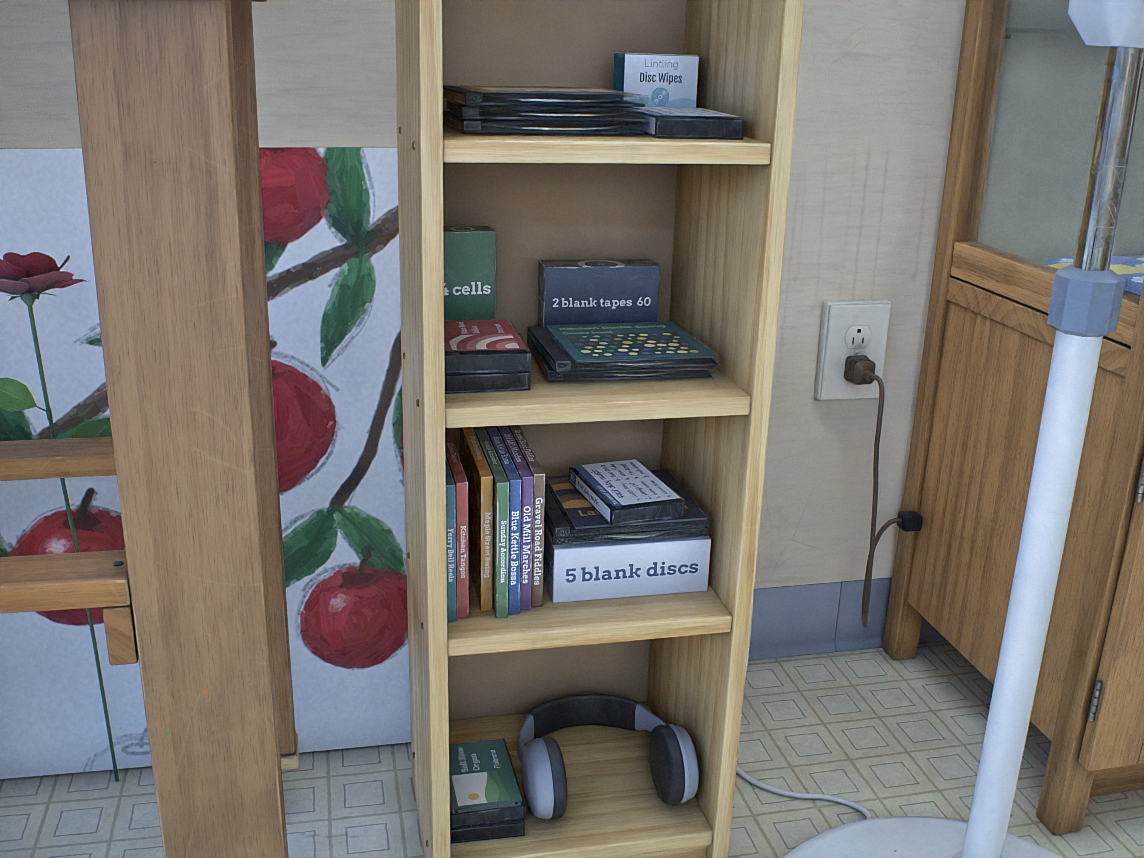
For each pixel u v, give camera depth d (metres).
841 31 1.248
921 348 1.402
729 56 0.925
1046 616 0.860
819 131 1.281
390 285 1.198
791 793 1.216
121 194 0.670
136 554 0.746
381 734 1.281
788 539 1.452
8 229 1.107
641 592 1.008
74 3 0.630
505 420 0.875
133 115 0.657
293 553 1.225
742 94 0.901
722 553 0.999
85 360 1.144
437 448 0.866
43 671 1.188
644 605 0.994
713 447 1.010
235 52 0.904
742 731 1.334
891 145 1.305
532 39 1.004
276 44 1.128
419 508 0.942
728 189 0.942
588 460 1.152
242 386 0.724
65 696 1.197
